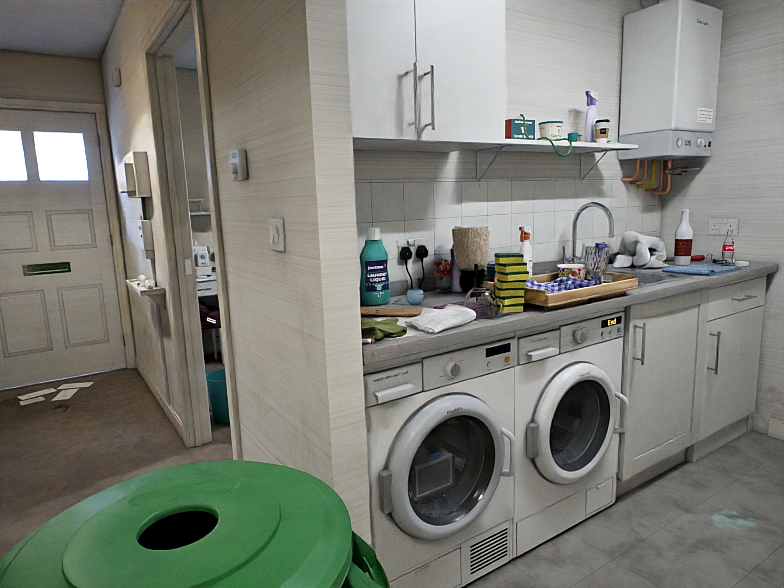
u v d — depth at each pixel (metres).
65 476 2.606
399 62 1.665
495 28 1.860
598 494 2.115
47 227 3.942
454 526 1.625
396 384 1.485
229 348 1.937
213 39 1.682
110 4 2.922
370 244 1.919
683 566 1.829
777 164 2.600
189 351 2.795
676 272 2.464
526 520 1.888
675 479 2.382
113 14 3.072
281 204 1.382
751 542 1.941
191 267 2.758
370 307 1.924
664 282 2.216
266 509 0.936
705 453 2.586
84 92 3.951
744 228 2.757
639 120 2.692
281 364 1.531
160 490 1.012
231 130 1.645
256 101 1.440
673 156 2.681
